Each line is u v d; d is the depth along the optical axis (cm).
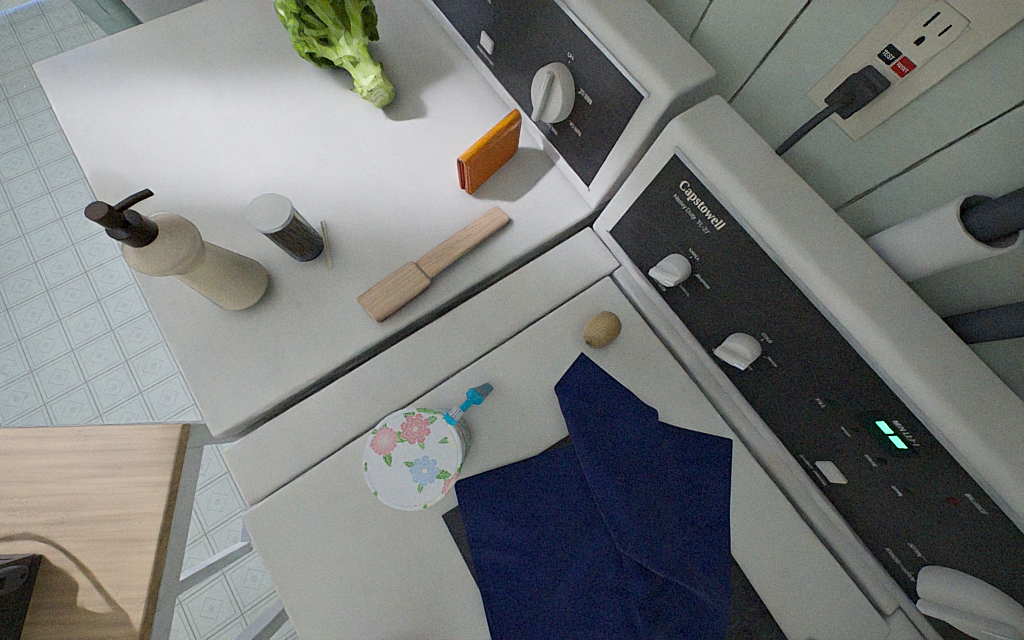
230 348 42.3
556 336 43.4
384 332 43.8
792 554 38.6
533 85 44.4
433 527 37.4
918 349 28.5
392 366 42.8
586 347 43.3
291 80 52.7
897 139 30.4
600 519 37.9
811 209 31.4
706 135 32.9
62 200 143.1
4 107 152.5
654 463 38.7
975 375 28.2
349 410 41.2
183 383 127.7
